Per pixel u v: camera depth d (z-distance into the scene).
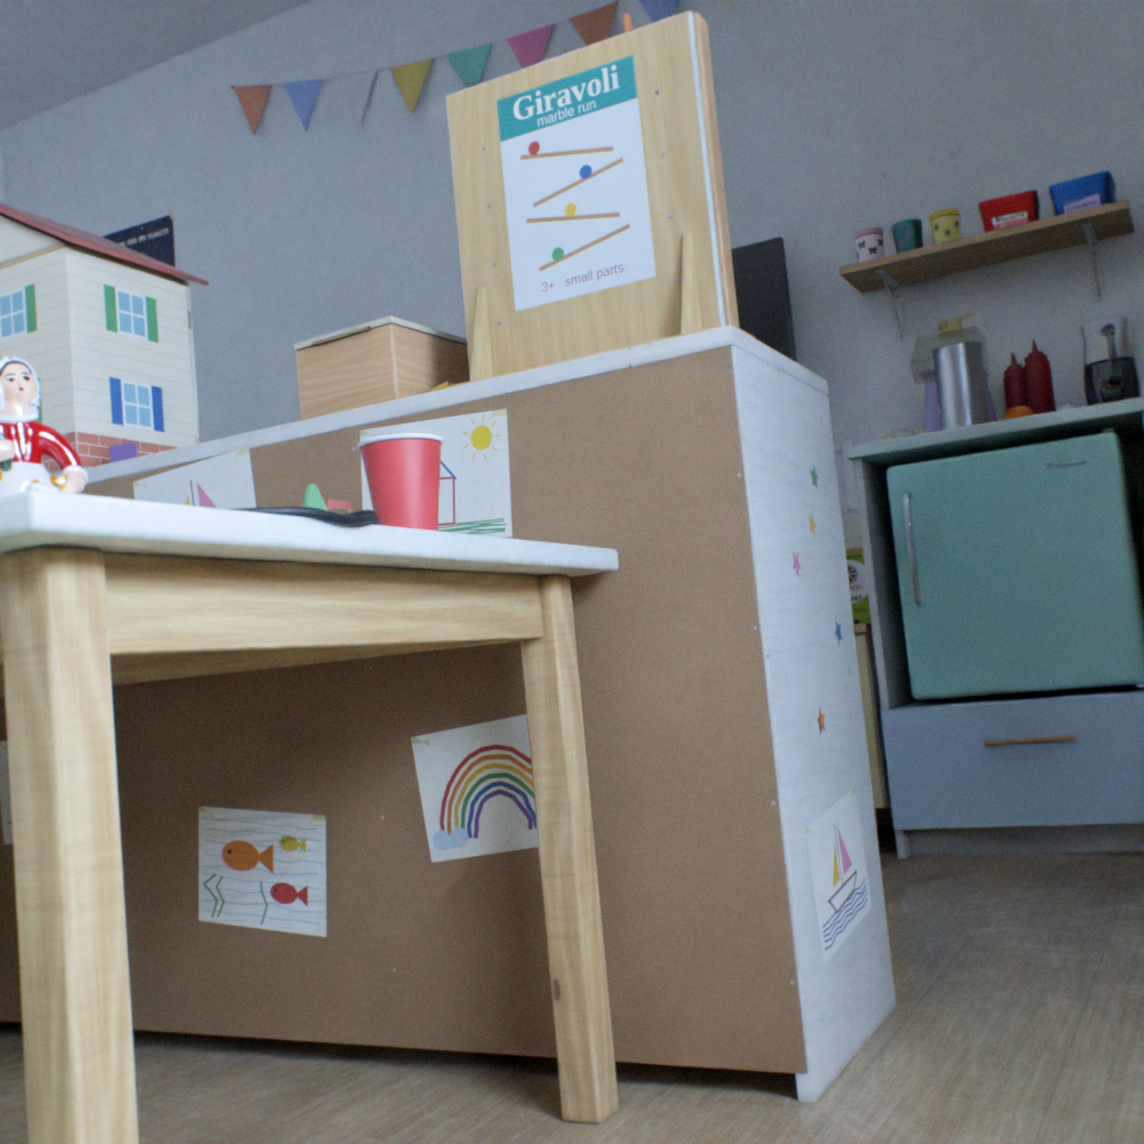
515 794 1.421
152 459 1.702
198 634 0.863
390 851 1.498
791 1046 1.263
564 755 1.282
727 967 1.297
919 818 2.592
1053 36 2.988
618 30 3.531
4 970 1.803
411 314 3.827
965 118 3.077
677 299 1.442
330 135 3.998
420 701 1.485
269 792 1.587
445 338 1.712
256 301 4.118
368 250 3.912
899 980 1.682
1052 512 2.509
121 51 4.255
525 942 1.408
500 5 3.716
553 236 1.521
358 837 1.520
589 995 1.262
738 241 3.342
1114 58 2.923
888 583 2.776
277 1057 1.593
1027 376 2.752
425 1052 1.555
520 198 1.544
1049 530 2.511
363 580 1.036
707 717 1.317
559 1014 1.275
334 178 3.984
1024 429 2.522
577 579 1.394
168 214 4.316
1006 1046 1.373
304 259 4.030
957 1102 1.222
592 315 1.493
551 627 1.294
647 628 1.352
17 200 4.678
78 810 0.741
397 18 3.891
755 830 1.288
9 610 0.756
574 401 1.403
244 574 0.911
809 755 1.375
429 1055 1.541
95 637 0.767
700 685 1.322
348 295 3.942
